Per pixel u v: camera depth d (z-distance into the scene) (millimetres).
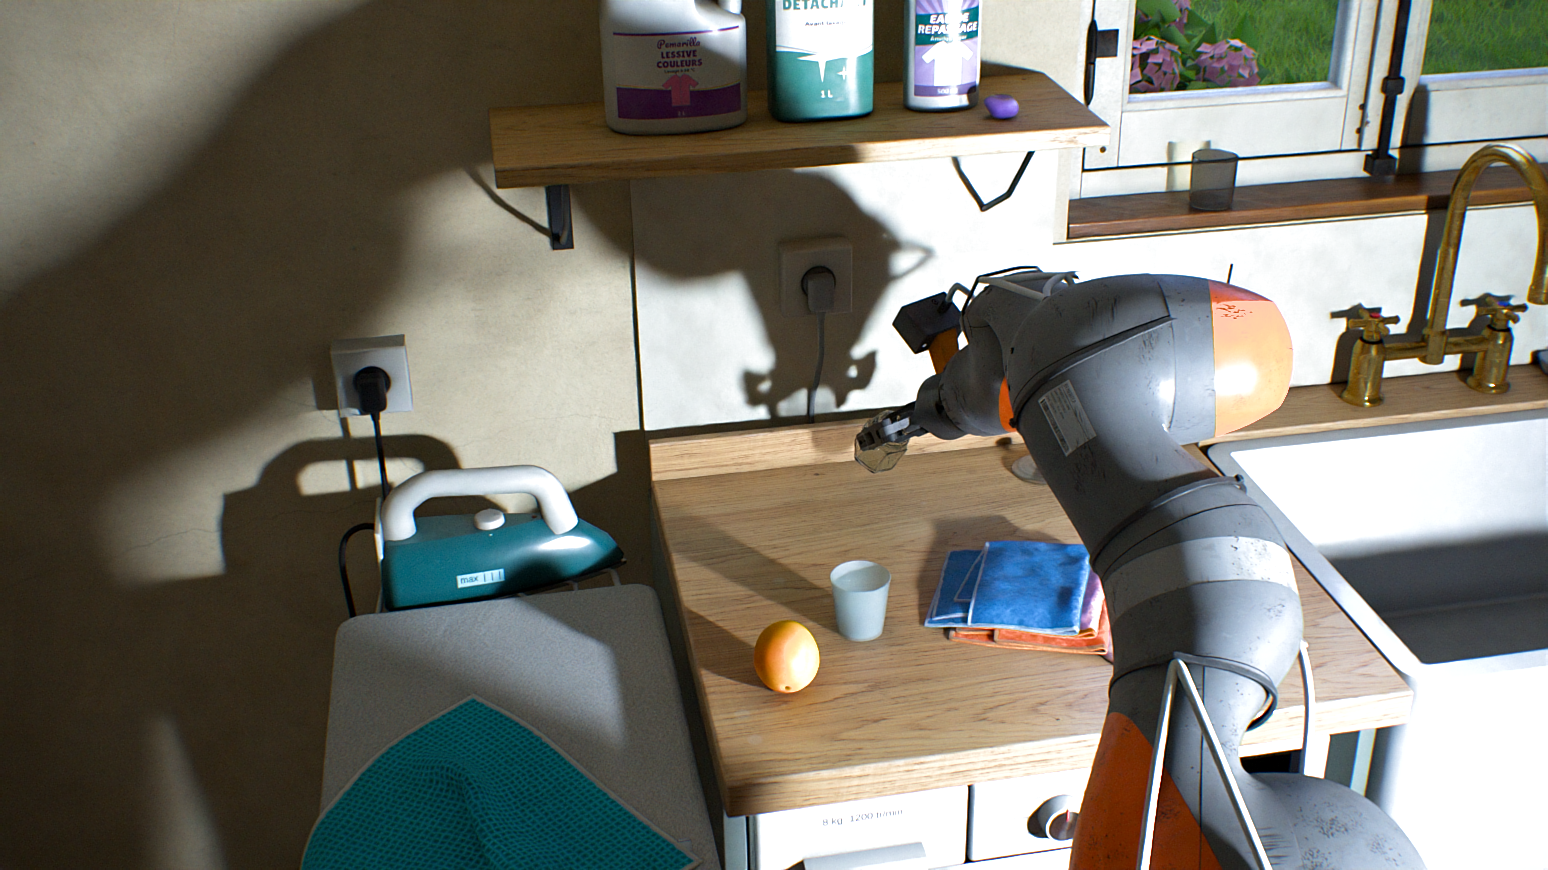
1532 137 2228
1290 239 2101
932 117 1784
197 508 1974
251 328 1891
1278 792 1085
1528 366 2258
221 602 2034
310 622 2071
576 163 1655
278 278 1871
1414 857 1078
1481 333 2176
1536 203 1899
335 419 1959
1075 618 1688
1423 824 1722
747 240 1955
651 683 1694
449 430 1995
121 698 2064
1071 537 1885
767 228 1953
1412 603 2229
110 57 1733
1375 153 2184
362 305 1905
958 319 1817
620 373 2007
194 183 1807
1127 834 1074
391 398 1923
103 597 2000
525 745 1602
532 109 1822
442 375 1962
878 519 1924
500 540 1853
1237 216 2082
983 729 1572
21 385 1866
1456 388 2199
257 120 1791
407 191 1857
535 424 2014
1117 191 2133
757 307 1995
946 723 1581
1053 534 1891
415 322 1927
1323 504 2129
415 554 1826
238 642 2063
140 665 2050
